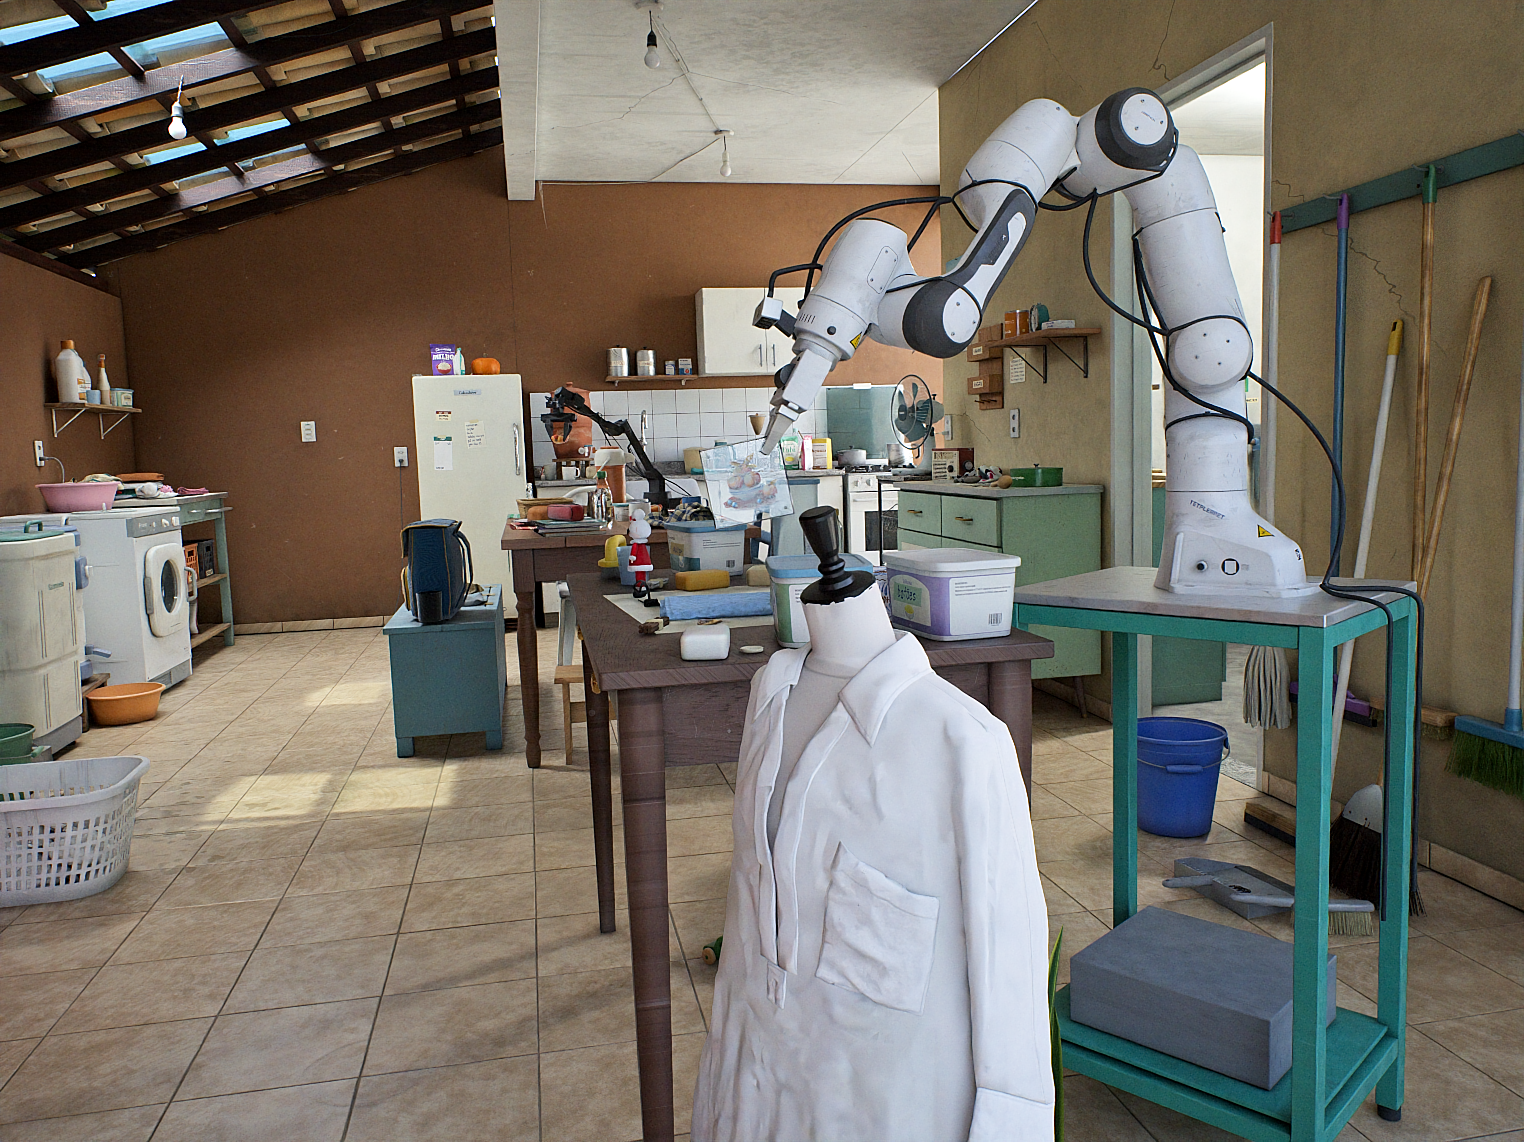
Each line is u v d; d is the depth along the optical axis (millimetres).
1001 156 1532
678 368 7292
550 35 4644
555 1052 2004
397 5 4475
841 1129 766
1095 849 2899
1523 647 2410
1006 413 4933
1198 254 1582
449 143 6535
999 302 4944
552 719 4510
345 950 2448
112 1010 2213
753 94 5511
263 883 2856
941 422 7758
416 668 3993
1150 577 1799
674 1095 1858
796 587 1453
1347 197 2801
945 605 1473
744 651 1447
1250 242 5773
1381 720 2829
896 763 752
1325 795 1416
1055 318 4435
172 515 5427
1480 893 2548
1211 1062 1604
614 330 7271
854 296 1459
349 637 6768
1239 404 1651
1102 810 3197
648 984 1428
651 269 7281
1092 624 1603
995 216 1484
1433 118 2571
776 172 7099
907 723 756
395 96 5481
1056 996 1835
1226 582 1596
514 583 3736
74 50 3812
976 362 5229
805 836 783
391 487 7094
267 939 2519
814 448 7220
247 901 2741
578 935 2486
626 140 6253
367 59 5014
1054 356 4461
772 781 810
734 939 872
